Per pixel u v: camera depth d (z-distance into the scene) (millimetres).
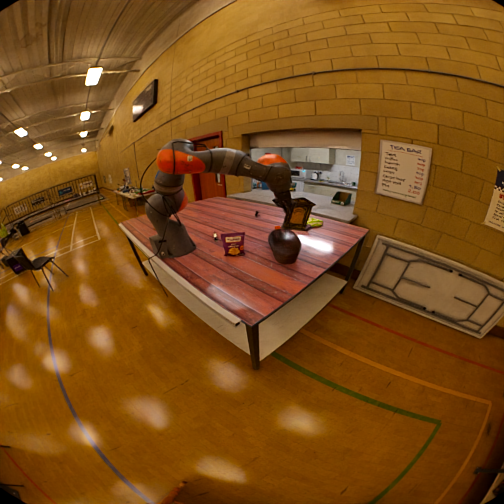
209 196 3427
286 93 1353
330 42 548
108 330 1372
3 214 8488
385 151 1187
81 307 1591
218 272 946
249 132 1997
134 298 1835
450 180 923
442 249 1232
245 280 886
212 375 1085
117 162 7464
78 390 657
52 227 4733
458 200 950
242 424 684
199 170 648
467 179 799
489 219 777
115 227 3965
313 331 1471
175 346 1320
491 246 828
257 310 711
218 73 1553
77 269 2305
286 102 1439
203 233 1386
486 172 628
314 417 707
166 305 1772
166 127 3105
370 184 1476
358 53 549
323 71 913
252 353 898
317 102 1253
